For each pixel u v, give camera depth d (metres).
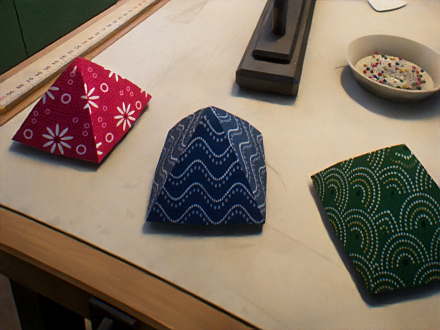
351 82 0.415
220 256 0.262
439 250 0.253
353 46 0.439
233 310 0.238
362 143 0.345
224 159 0.276
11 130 0.352
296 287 0.249
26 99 0.385
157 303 0.241
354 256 0.256
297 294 0.246
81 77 0.327
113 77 0.349
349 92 0.401
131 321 0.236
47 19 1.874
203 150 0.277
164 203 0.275
